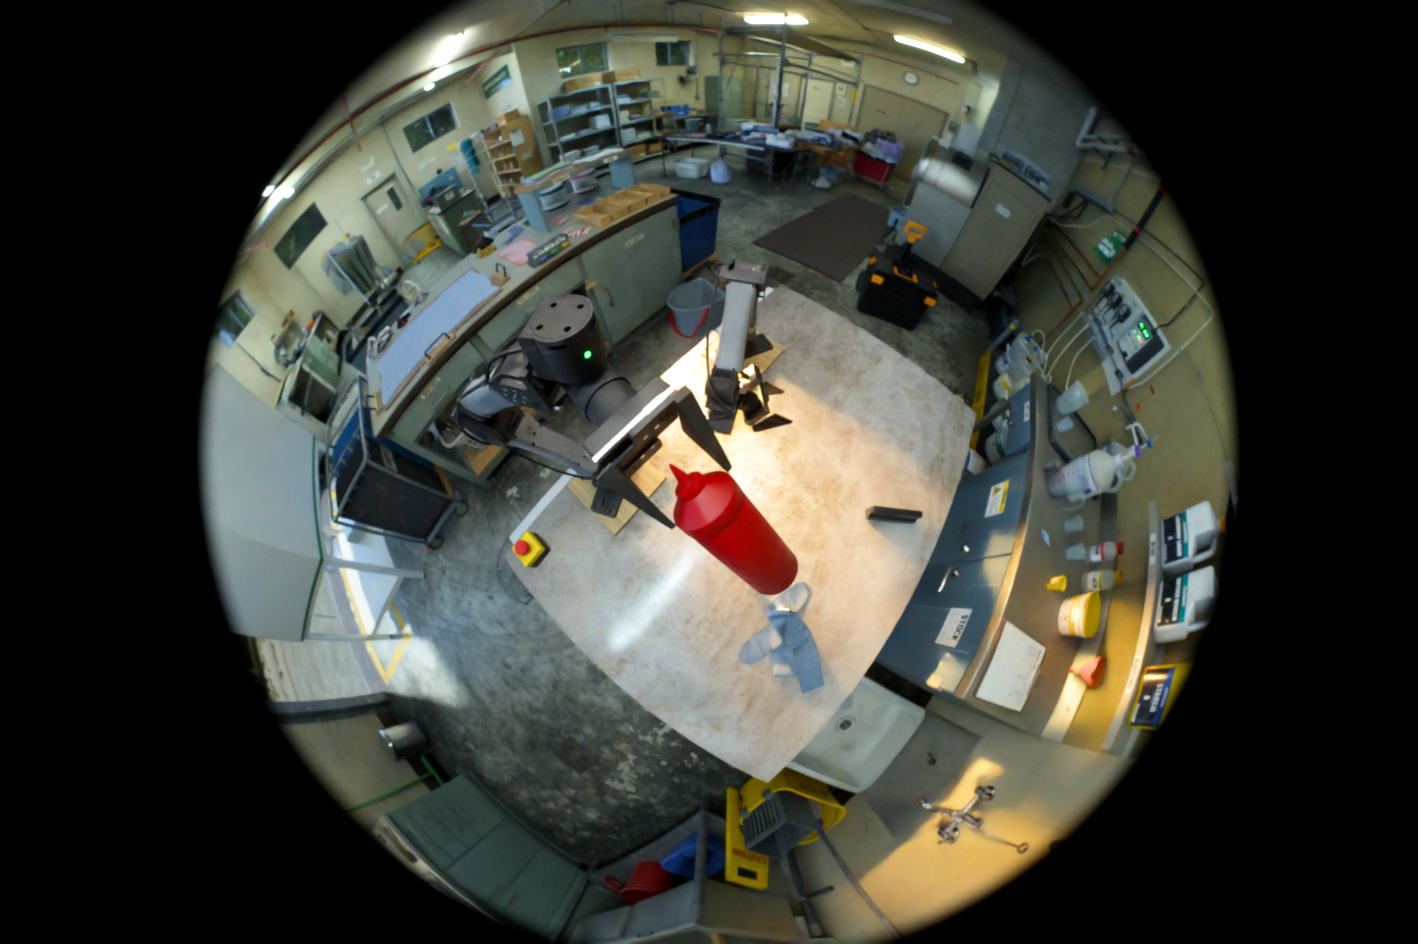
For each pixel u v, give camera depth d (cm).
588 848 57.1
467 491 148.7
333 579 105.2
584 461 57.6
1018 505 64.9
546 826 61.5
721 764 94.8
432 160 204.7
